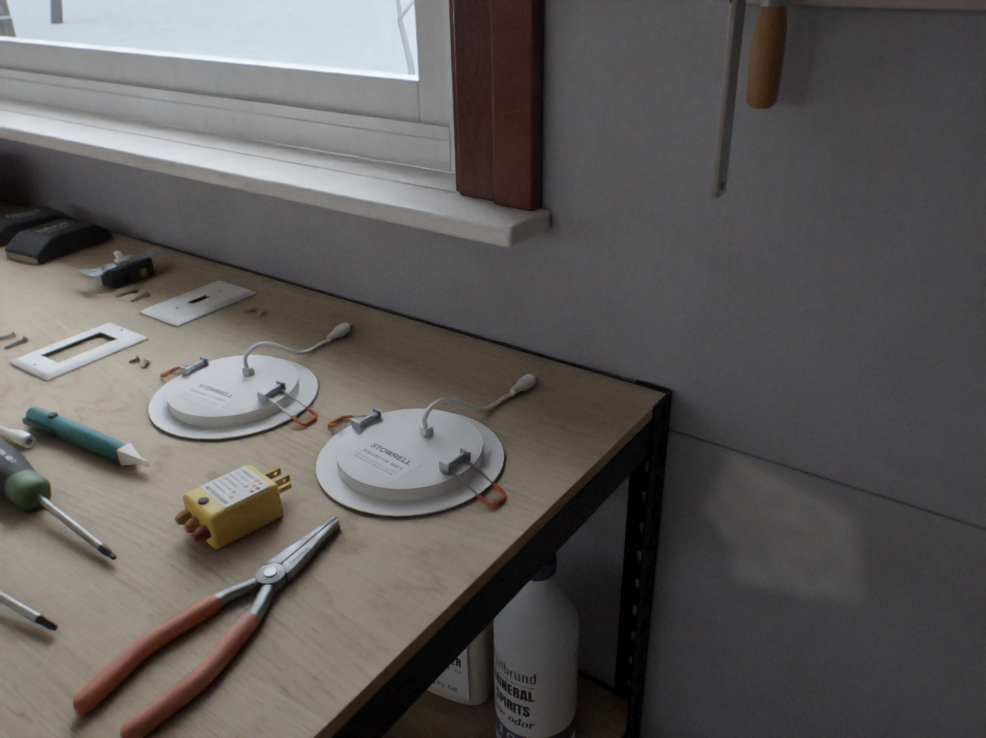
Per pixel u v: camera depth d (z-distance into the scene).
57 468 0.675
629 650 0.936
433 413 0.710
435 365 0.824
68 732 0.449
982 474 0.639
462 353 0.847
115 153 1.025
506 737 0.884
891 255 0.614
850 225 0.623
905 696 0.757
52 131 1.124
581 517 0.671
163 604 0.534
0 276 1.065
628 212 0.726
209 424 0.719
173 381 0.773
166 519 0.613
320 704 0.463
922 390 0.640
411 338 0.880
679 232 0.705
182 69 1.094
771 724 0.865
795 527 0.753
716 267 0.699
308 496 0.635
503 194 0.772
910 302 0.620
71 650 0.501
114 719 0.456
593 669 0.995
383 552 0.576
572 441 0.697
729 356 0.724
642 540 0.814
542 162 0.757
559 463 0.669
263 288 1.013
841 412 0.685
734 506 0.783
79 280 1.048
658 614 0.897
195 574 0.559
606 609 0.941
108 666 0.476
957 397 0.627
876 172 0.598
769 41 0.563
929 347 0.624
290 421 0.734
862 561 0.728
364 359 0.839
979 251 0.580
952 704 0.733
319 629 0.513
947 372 0.624
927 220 0.591
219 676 0.481
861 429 0.681
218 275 1.055
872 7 0.543
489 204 0.786
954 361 0.618
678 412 0.778
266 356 0.815
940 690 0.734
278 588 0.542
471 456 0.651
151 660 0.493
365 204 0.810
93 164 1.193
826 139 0.609
